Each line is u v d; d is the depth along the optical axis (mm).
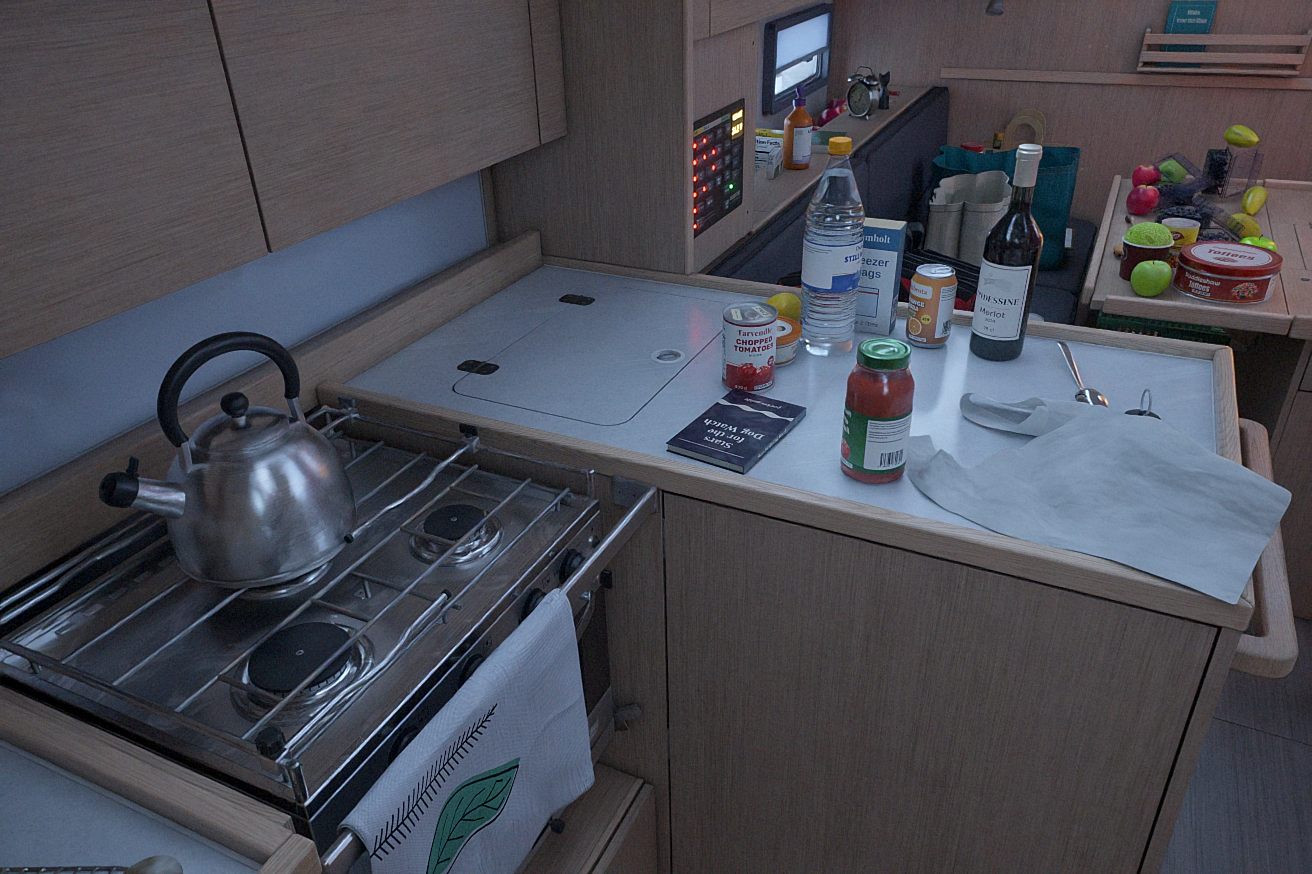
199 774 834
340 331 1380
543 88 1569
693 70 1599
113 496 905
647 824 1402
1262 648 958
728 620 1190
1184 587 910
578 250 1766
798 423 1247
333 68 1158
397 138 1281
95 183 922
